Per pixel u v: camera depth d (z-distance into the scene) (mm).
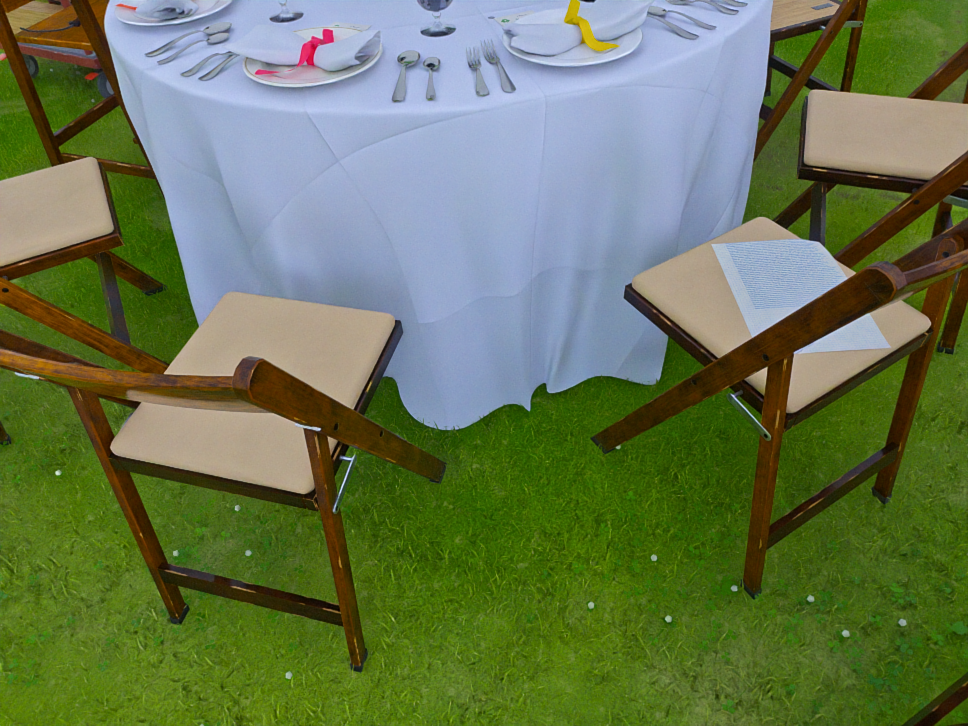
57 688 1251
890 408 1587
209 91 1188
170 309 1963
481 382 1536
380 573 1372
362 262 1368
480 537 1415
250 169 1241
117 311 1688
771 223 1333
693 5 1337
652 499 1444
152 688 1242
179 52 1290
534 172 1191
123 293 2024
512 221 1234
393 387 1713
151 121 1330
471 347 1456
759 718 1156
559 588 1331
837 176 1494
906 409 1271
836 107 1626
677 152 1261
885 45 2895
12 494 1550
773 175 2270
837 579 1314
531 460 1540
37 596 1376
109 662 1277
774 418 1026
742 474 1486
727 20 1279
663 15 1311
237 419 1060
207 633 1306
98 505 1518
